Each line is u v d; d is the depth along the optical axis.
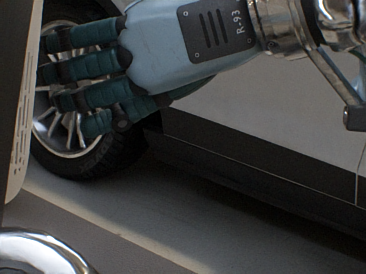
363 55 0.581
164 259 0.830
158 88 0.530
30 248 0.300
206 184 3.450
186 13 0.518
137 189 3.298
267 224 3.122
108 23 0.526
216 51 0.523
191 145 2.907
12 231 0.304
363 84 0.691
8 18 0.426
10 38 0.436
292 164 2.627
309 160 2.575
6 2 0.419
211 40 0.521
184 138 2.906
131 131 3.082
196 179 3.492
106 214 3.021
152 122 3.071
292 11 0.502
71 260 0.298
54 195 3.128
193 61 0.523
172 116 2.901
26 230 0.304
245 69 2.698
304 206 2.688
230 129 2.746
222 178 2.898
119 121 0.550
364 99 0.702
